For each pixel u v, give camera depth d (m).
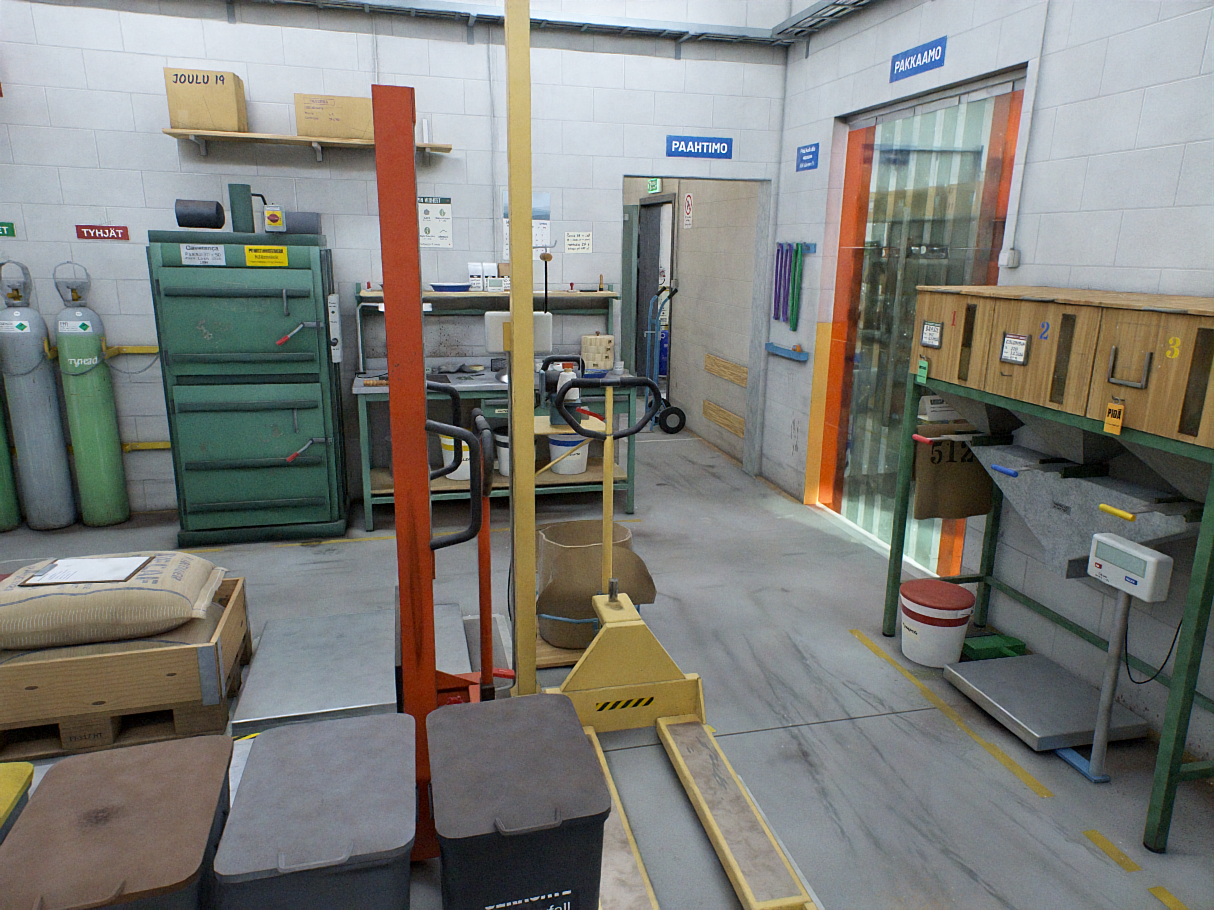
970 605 3.365
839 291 5.249
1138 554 2.504
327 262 4.782
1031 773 2.771
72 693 2.748
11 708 2.714
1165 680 2.901
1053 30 3.339
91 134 4.682
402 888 1.548
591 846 1.623
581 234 5.457
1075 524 2.877
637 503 5.517
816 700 3.172
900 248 7.969
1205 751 2.850
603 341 5.381
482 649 2.445
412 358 1.911
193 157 4.823
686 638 3.644
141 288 4.917
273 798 1.605
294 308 4.483
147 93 4.698
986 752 2.876
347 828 1.525
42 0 4.495
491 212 5.289
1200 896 2.282
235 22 4.716
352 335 5.262
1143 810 2.611
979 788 2.687
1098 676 3.257
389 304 1.870
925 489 3.540
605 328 5.651
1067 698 3.066
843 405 5.575
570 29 5.119
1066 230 3.305
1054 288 3.231
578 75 5.223
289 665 3.176
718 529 5.040
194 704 2.854
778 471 5.905
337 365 5.130
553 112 5.238
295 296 4.451
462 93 5.085
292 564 4.406
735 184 6.423
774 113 5.584
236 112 4.561
